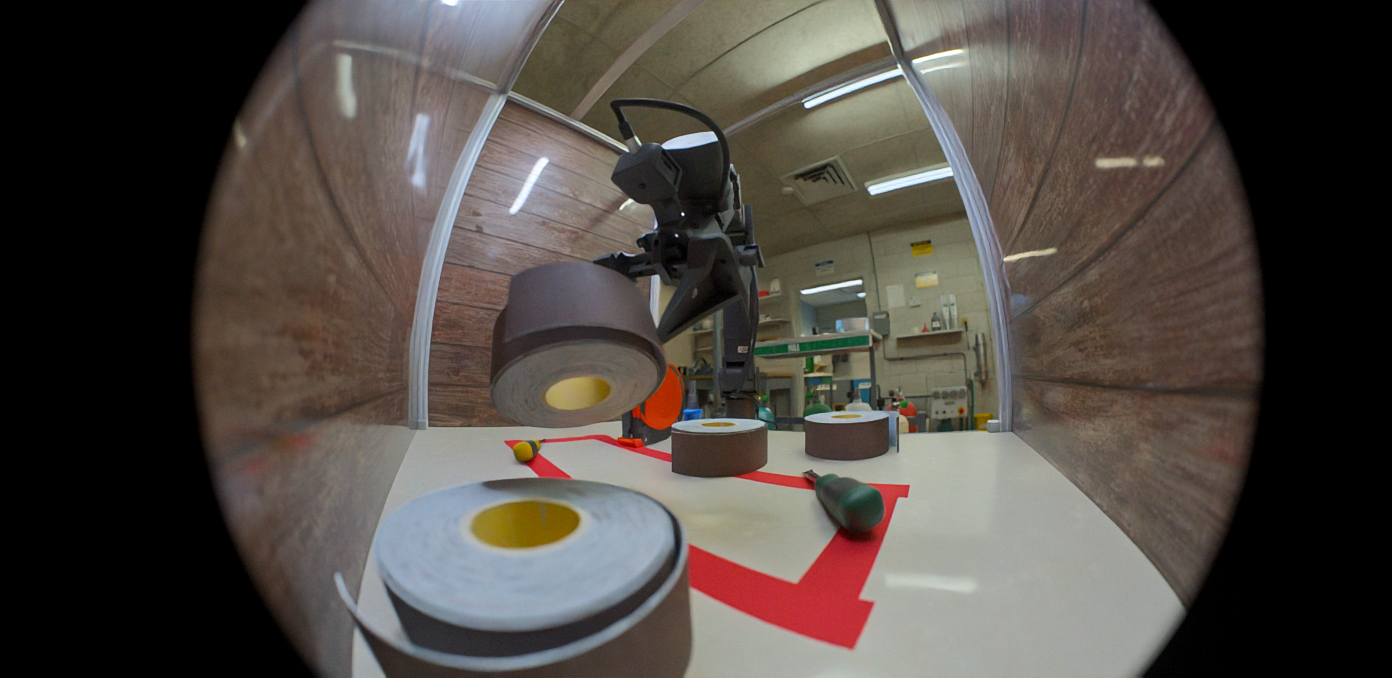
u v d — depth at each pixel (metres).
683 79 1.379
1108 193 0.066
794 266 3.978
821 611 0.093
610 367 0.181
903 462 0.297
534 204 0.604
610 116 1.609
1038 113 0.105
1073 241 0.120
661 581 0.074
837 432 0.351
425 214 0.223
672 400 0.550
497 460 0.289
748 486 0.277
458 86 0.137
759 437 0.341
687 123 1.763
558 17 0.806
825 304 7.019
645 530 0.098
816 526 0.180
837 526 0.176
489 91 0.300
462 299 0.466
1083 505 0.089
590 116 1.574
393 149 0.078
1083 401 0.122
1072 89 0.057
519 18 0.178
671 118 1.703
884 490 0.226
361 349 0.097
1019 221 0.217
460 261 0.463
